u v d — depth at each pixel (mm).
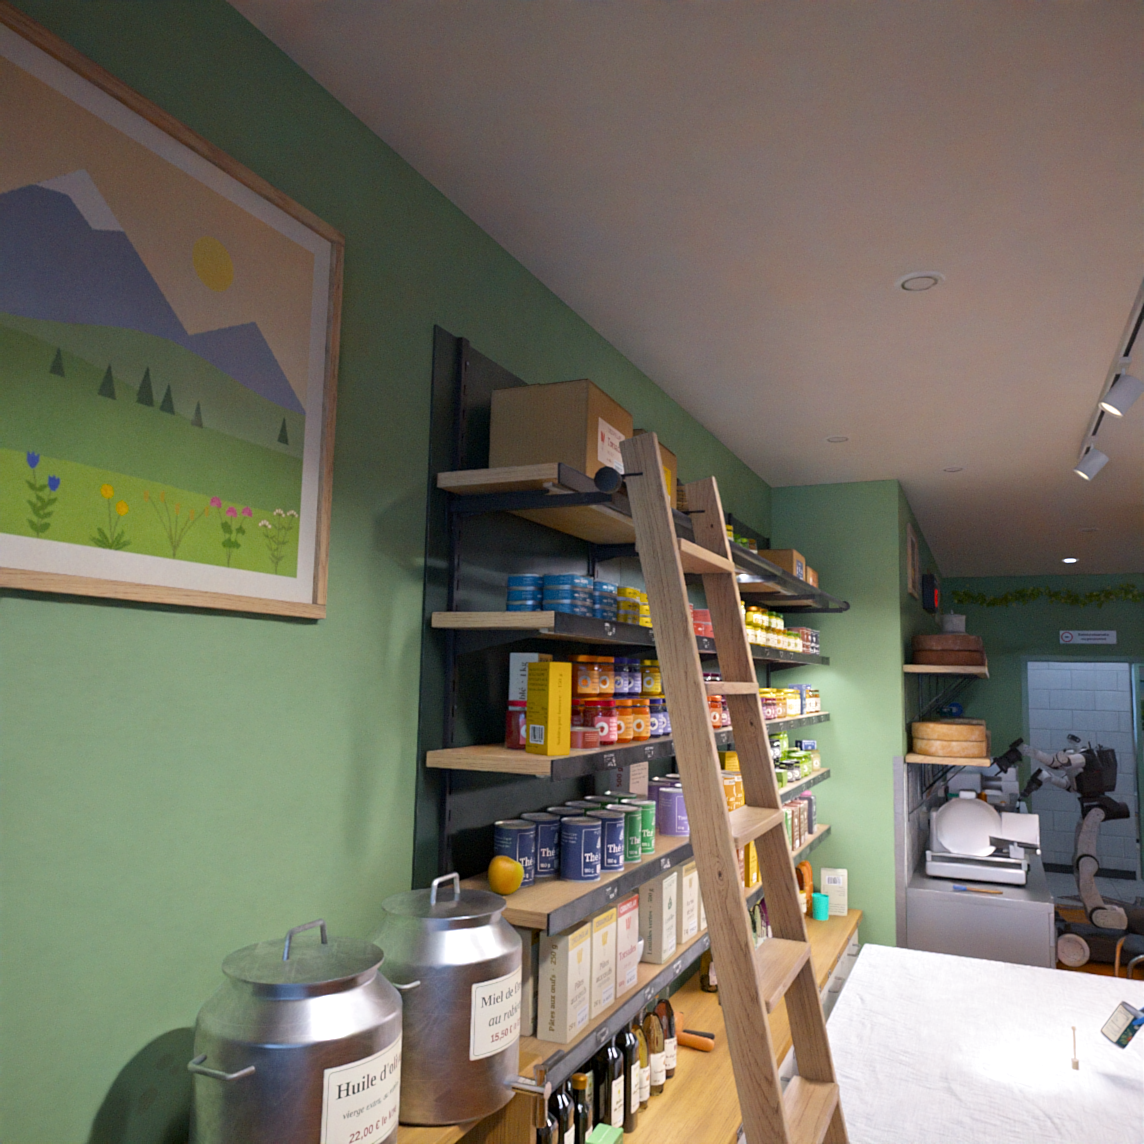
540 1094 1268
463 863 1834
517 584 1804
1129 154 1652
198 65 1271
